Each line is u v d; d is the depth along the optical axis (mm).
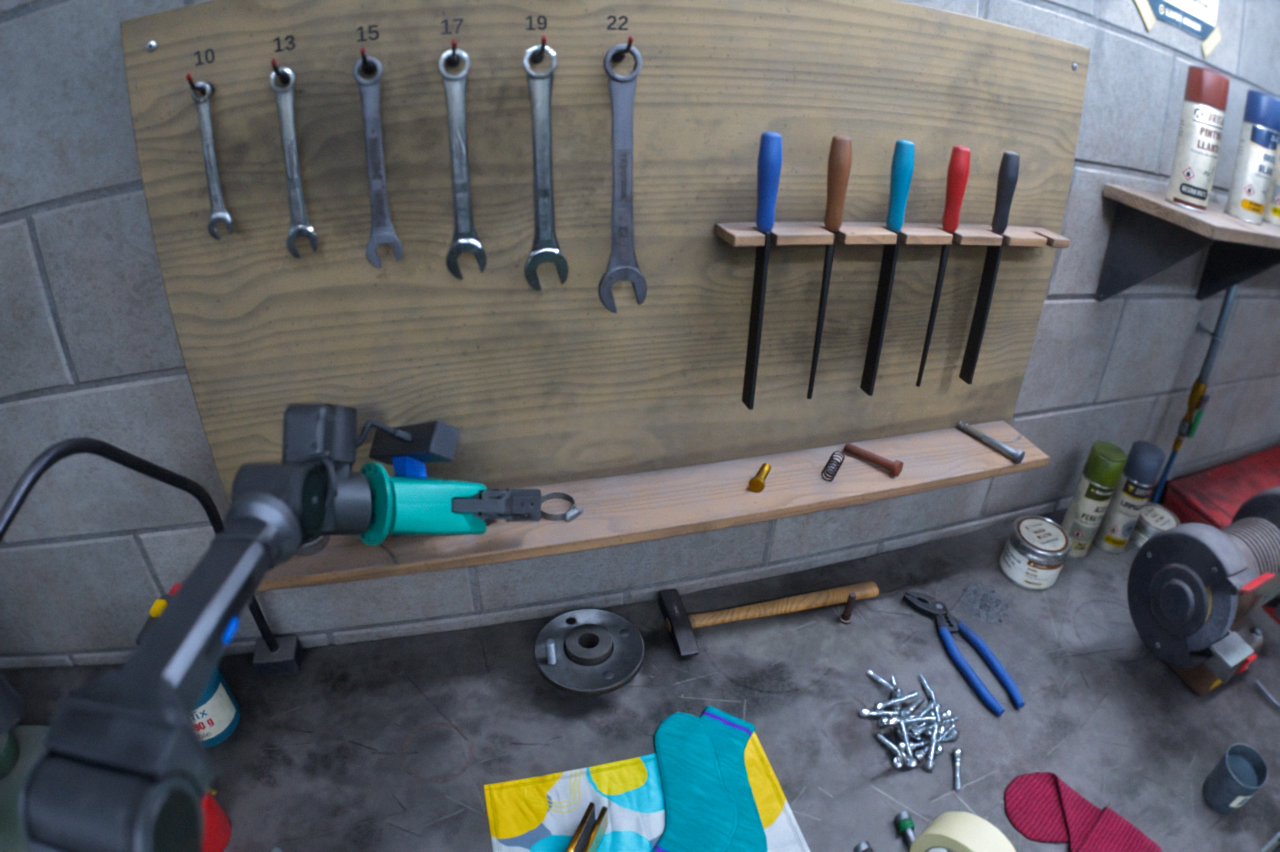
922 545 1063
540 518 690
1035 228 779
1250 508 802
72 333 592
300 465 480
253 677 817
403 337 673
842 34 613
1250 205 713
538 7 544
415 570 688
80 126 498
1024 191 754
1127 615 892
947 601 949
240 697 786
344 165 574
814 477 818
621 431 792
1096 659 825
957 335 842
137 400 648
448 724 778
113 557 732
